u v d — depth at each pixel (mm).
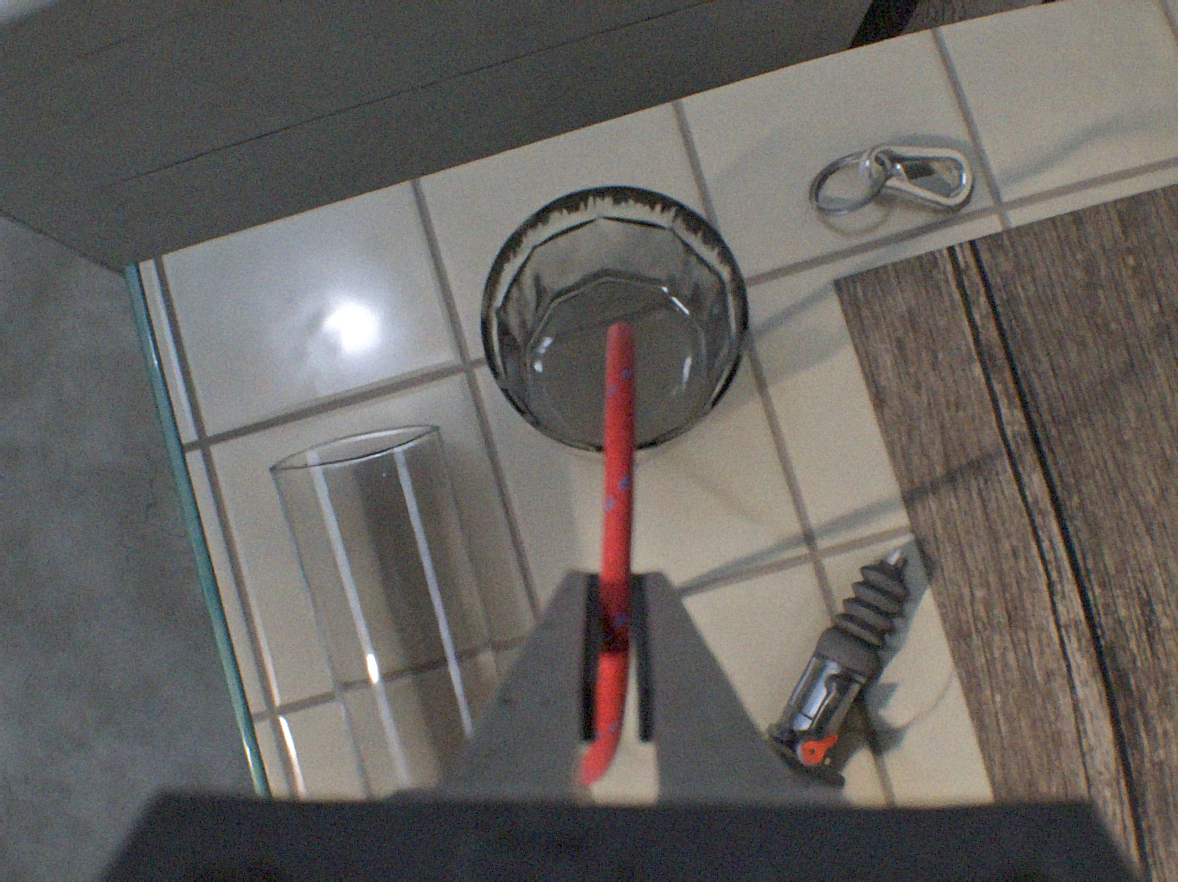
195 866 59
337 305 357
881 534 342
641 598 133
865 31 791
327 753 344
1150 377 341
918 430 343
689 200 354
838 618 327
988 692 335
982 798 333
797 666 340
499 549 347
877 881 57
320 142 561
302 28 445
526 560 347
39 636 1244
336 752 344
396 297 356
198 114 492
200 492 354
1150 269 344
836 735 321
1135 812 329
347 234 359
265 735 346
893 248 349
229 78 468
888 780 335
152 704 1230
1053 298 345
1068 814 62
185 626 1236
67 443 1262
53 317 1276
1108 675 334
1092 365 342
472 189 358
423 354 354
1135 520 337
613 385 143
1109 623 335
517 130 625
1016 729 334
